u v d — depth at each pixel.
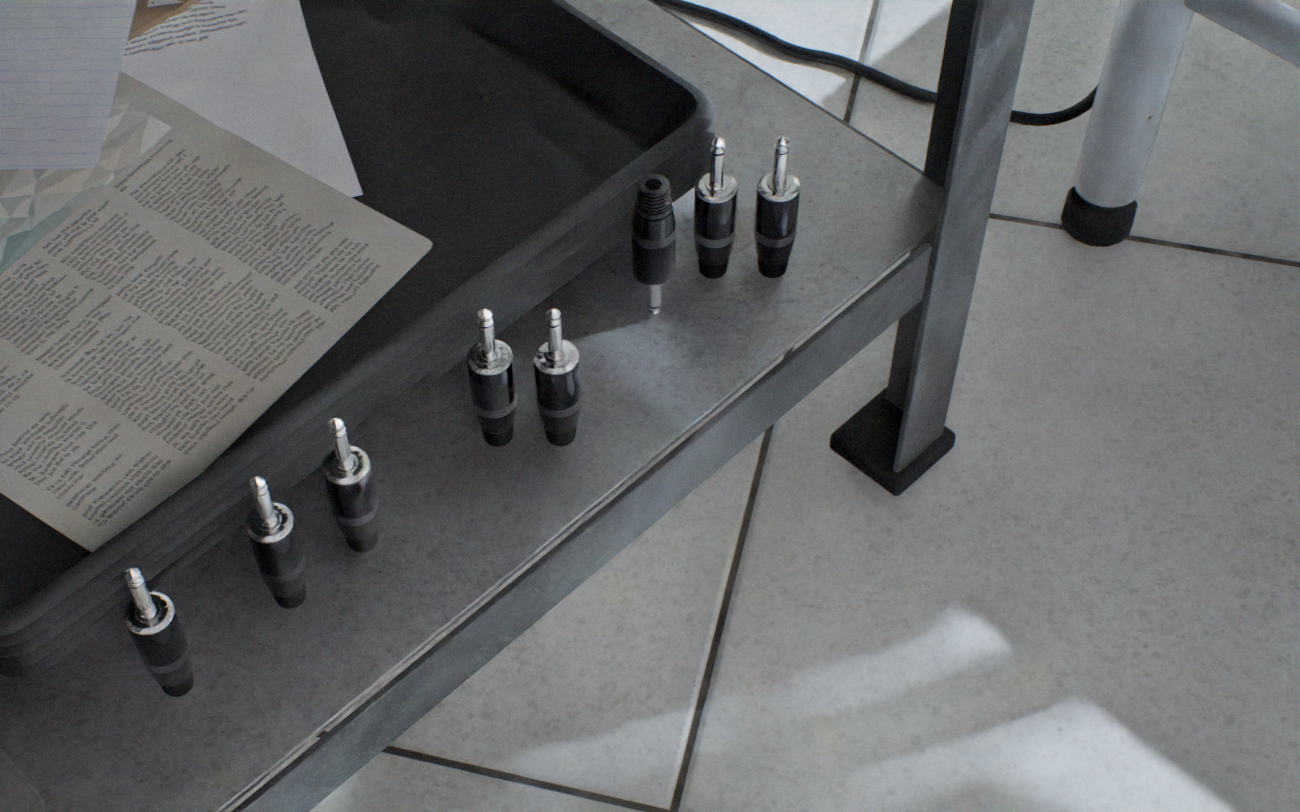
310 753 0.744
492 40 0.937
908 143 1.212
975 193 0.880
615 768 0.953
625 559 1.029
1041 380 1.090
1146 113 1.060
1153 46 1.020
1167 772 0.937
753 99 0.954
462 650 0.785
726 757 0.954
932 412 1.019
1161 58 1.027
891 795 0.937
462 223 0.863
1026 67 1.249
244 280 0.847
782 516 1.041
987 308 1.125
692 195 0.915
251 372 0.815
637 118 0.890
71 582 0.718
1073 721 0.956
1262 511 1.028
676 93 0.869
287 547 0.744
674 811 0.937
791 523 1.038
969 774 0.942
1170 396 1.078
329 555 0.798
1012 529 1.029
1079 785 0.935
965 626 0.993
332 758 0.758
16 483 0.784
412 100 0.914
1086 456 1.056
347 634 0.774
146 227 0.869
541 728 0.969
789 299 0.872
